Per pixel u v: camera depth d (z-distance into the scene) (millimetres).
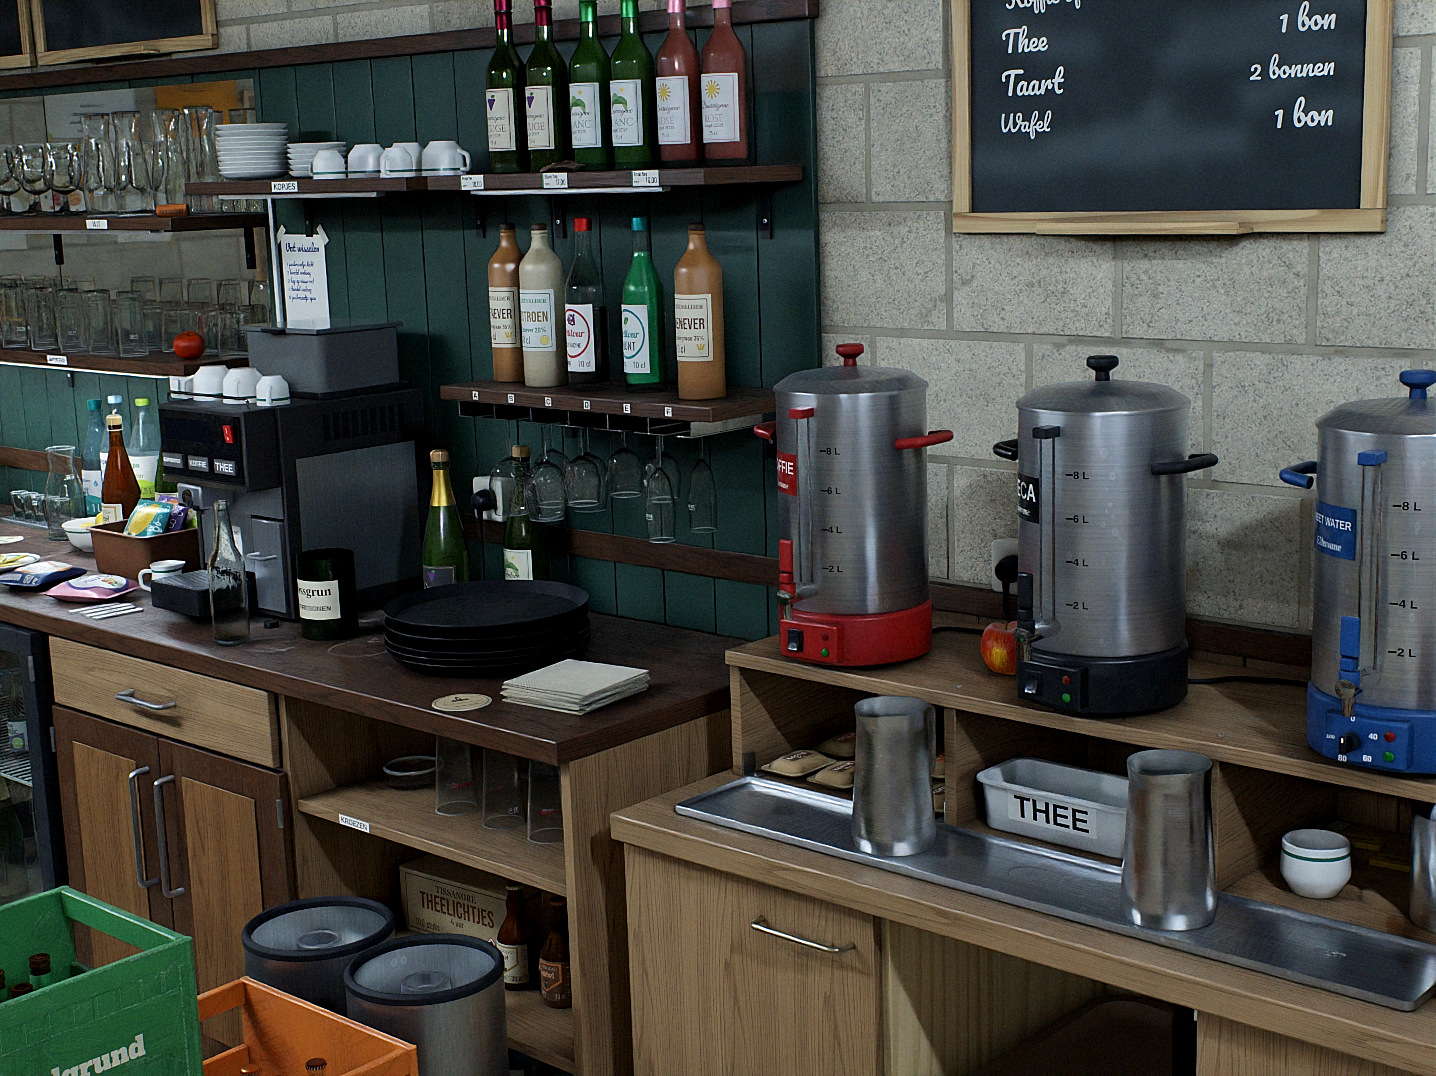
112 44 4490
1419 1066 2070
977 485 3085
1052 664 2551
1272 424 2732
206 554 3841
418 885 3541
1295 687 2675
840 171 3165
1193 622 2848
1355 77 2564
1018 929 2395
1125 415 2464
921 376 3125
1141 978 2286
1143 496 2492
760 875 2676
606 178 3157
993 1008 2808
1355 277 2618
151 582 3748
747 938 2749
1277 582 2767
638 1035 2939
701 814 2813
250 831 3475
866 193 3140
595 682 3081
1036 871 2567
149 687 3633
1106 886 2508
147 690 3639
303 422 3638
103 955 3909
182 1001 2466
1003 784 2699
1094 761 3013
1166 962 2280
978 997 2776
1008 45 2905
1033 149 2906
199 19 4250
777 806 2856
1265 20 2634
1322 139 2607
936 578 3173
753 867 2683
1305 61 2606
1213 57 2692
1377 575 2229
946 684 2747
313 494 3670
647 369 3290
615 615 3682
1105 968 2318
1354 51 2560
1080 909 2435
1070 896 2478
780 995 2723
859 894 2560
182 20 4292
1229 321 2751
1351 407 2294
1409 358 2590
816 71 3165
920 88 3035
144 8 4381
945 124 3015
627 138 3257
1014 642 2762
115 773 3760
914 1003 2658
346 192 3630
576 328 3333
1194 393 2806
